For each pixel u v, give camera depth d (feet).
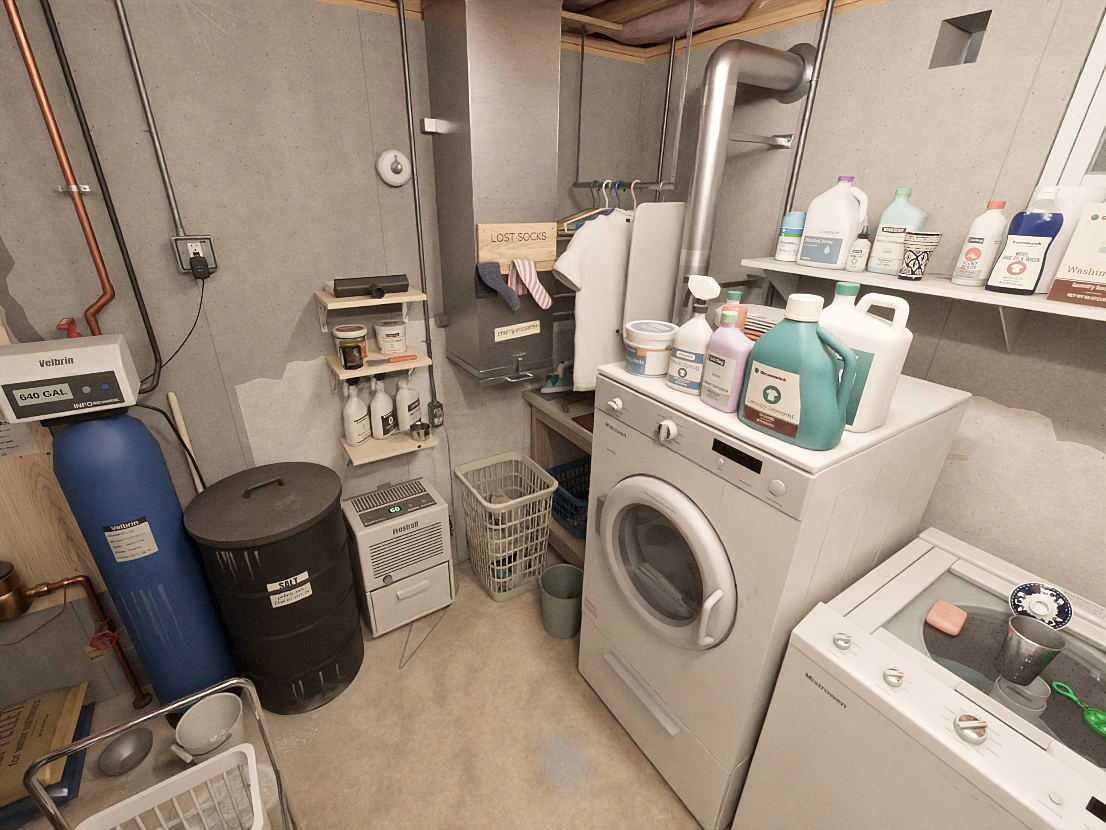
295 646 5.673
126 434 4.638
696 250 5.455
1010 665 3.353
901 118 4.739
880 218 5.061
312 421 6.405
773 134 5.791
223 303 5.420
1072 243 3.469
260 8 4.732
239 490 5.560
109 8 4.220
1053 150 3.982
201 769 3.638
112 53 4.321
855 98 5.022
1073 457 4.236
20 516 5.078
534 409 8.112
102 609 5.594
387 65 5.454
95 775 5.466
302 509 5.291
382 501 6.898
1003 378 4.514
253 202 5.243
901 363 3.461
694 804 5.053
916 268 4.272
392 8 5.454
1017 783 2.780
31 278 4.547
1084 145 3.840
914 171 4.742
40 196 4.394
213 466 5.957
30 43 4.057
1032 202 3.834
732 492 3.776
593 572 5.756
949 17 4.303
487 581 8.254
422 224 6.267
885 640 3.655
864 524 4.030
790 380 3.291
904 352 3.422
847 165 5.211
